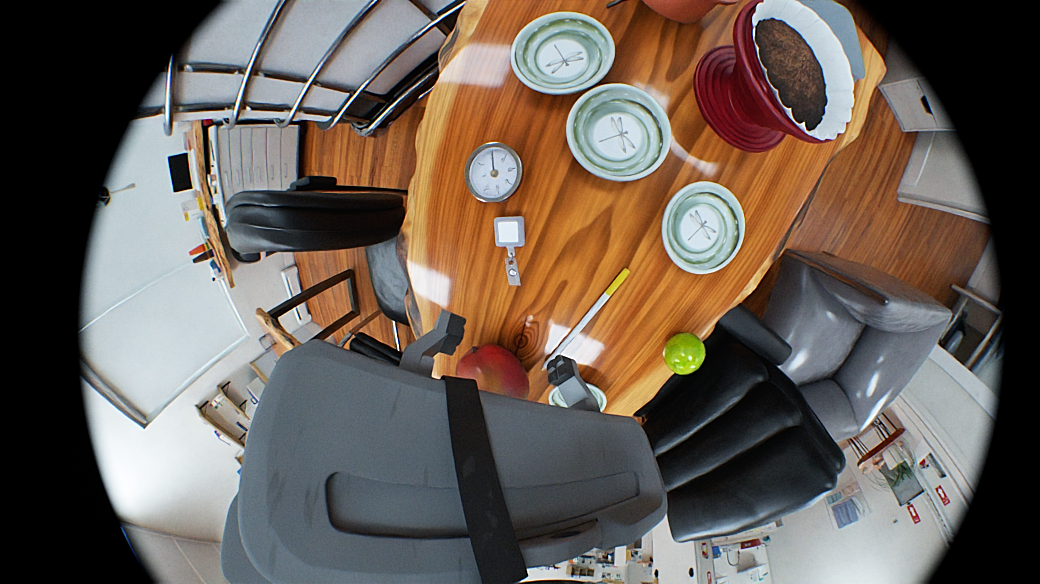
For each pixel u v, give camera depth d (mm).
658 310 247
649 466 112
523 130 164
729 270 196
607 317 268
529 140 170
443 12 209
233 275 749
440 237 248
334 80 267
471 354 284
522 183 197
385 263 646
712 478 390
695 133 130
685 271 213
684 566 1339
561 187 193
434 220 235
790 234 155
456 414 66
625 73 112
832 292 307
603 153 159
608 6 65
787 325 488
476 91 141
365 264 1208
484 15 82
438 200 220
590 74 114
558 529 61
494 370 269
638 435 129
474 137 173
